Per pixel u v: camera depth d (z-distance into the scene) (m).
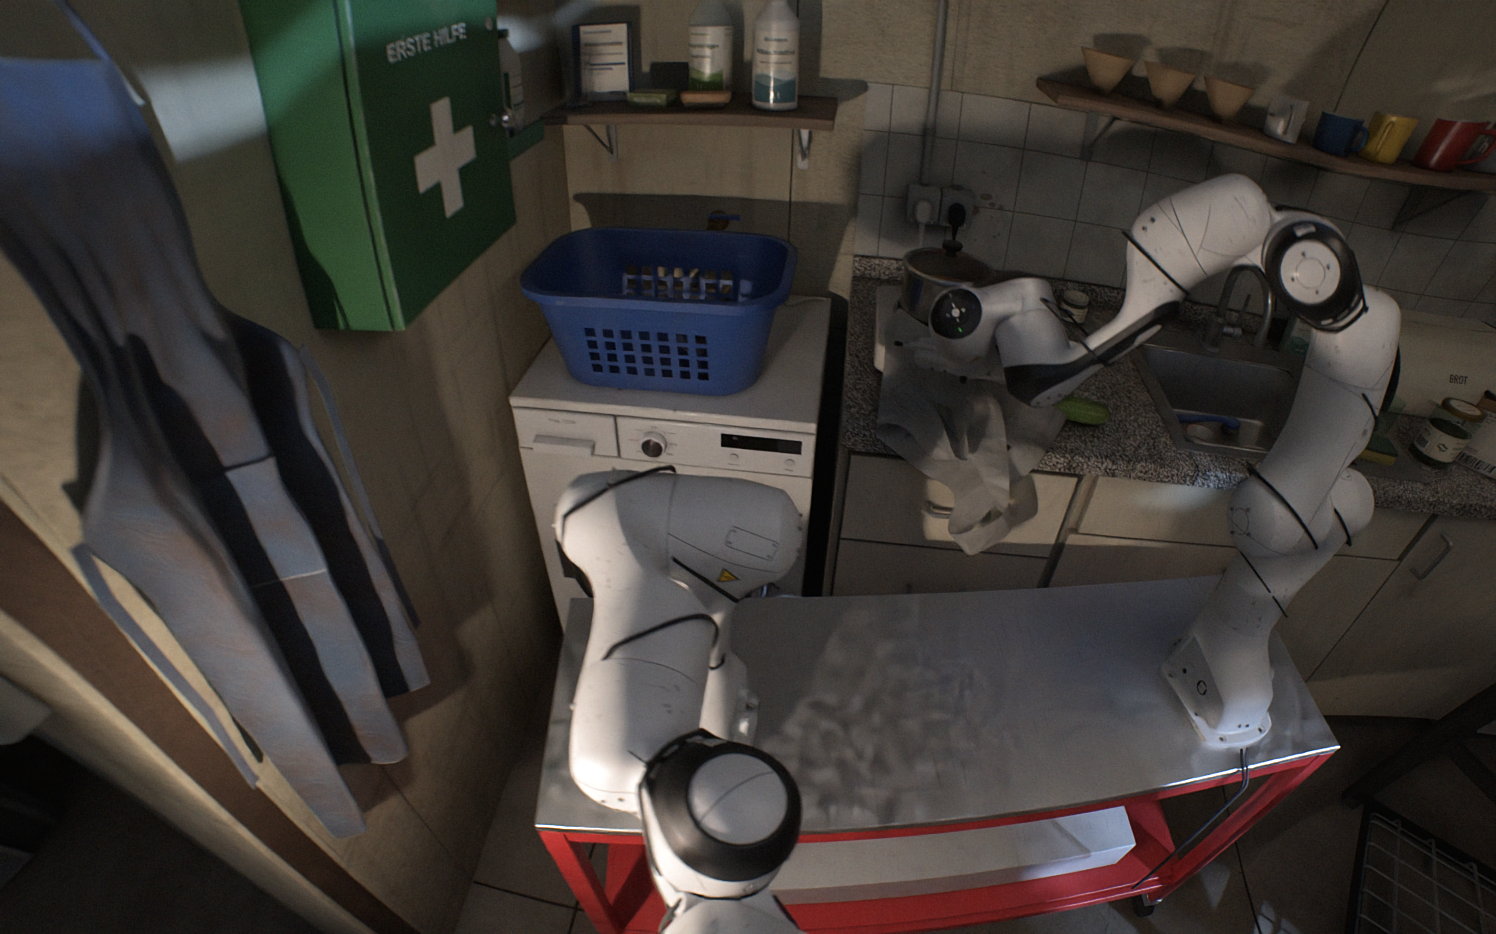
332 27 0.599
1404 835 1.406
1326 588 1.303
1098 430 1.244
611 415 1.382
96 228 0.449
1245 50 1.211
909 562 1.412
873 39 1.373
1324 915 1.277
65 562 0.492
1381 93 1.198
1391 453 1.160
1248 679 0.876
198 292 0.547
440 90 0.806
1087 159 1.439
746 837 0.454
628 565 0.665
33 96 0.396
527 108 1.378
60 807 1.403
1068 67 1.332
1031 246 1.597
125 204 0.462
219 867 1.331
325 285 0.805
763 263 1.467
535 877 1.439
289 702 0.705
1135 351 1.476
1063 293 1.644
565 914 1.375
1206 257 0.734
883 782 0.884
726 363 1.325
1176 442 1.219
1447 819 1.434
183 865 1.323
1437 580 1.241
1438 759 1.558
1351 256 0.602
